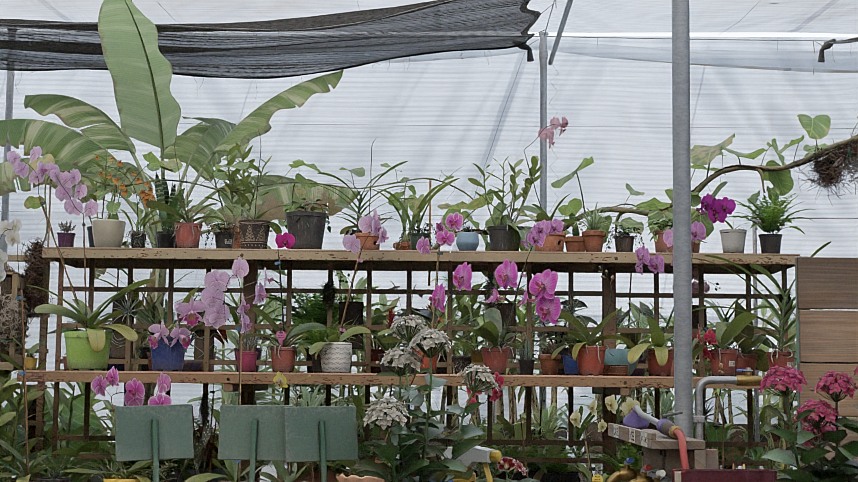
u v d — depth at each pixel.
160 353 6.019
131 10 7.450
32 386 6.360
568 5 7.915
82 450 6.803
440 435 2.000
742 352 6.345
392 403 1.870
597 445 6.489
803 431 1.913
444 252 6.328
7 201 9.316
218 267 6.915
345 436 1.937
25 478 5.793
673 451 3.535
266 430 1.920
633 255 6.315
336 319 6.697
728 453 6.734
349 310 6.592
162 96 7.693
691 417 3.683
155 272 7.796
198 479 5.768
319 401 8.707
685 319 3.701
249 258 6.329
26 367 6.010
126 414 1.918
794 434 1.856
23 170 6.262
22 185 7.834
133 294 6.735
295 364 6.539
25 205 6.667
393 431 1.896
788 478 1.926
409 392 1.973
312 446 1.914
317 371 6.377
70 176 6.263
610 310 6.556
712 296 6.554
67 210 6.221
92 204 6.235
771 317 9.116
